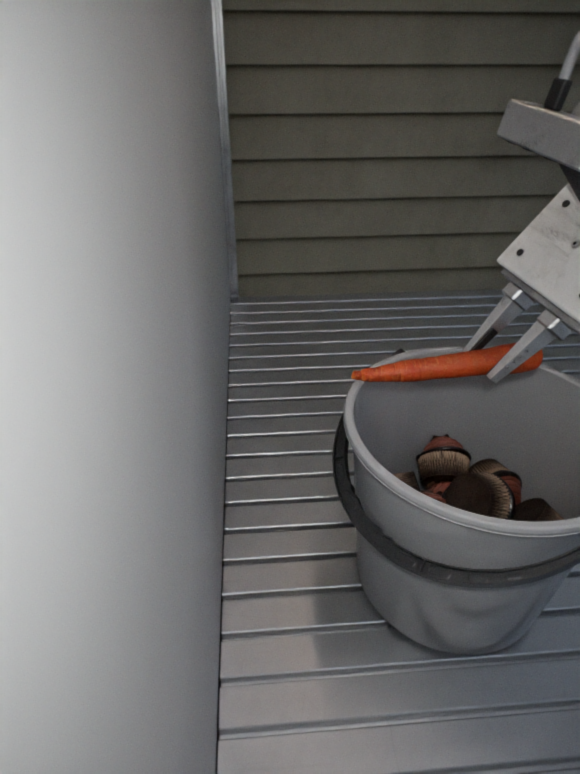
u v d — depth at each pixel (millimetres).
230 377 1022
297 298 1311
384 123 1407
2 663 102
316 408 942
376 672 574
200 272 542
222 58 1018
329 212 1526
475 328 1188
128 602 198
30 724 113
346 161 1454
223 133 1096
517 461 661
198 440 459
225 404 894
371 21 1276
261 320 1215
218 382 744
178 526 327
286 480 795
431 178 1496
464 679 557
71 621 139
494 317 466
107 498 177
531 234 454
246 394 976
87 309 164
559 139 336
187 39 509
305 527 729
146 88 280
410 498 441
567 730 517
